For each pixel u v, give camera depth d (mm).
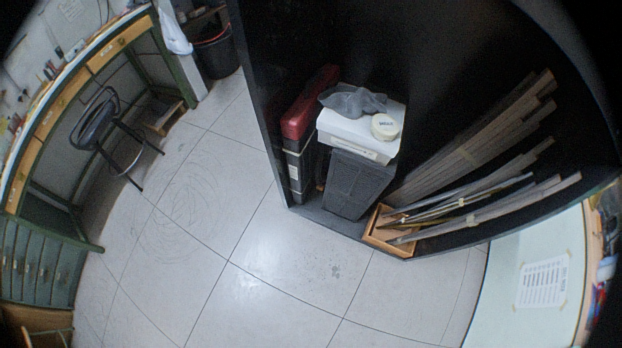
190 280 853
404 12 344
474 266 803
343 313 784
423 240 719
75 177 912
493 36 231
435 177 560
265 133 450
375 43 486
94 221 980
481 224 385
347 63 608
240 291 837
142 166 1135
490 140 327
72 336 555
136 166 1140
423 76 497
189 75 1099
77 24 349
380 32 442
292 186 786
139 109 1334
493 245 755
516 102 208
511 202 254
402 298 789
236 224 964
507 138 285
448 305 741
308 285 843
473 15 225
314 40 420
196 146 1165
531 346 190
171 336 723
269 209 989
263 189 1031
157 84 1337
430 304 759
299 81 466
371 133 418
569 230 233
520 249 525
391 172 475
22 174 238
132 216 992
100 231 950
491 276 667
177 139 1202
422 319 733
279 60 339
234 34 225
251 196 1019
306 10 312
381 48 492
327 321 773
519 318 341
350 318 773
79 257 798
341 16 448
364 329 746
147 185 1073
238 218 975
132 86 1149
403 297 791
